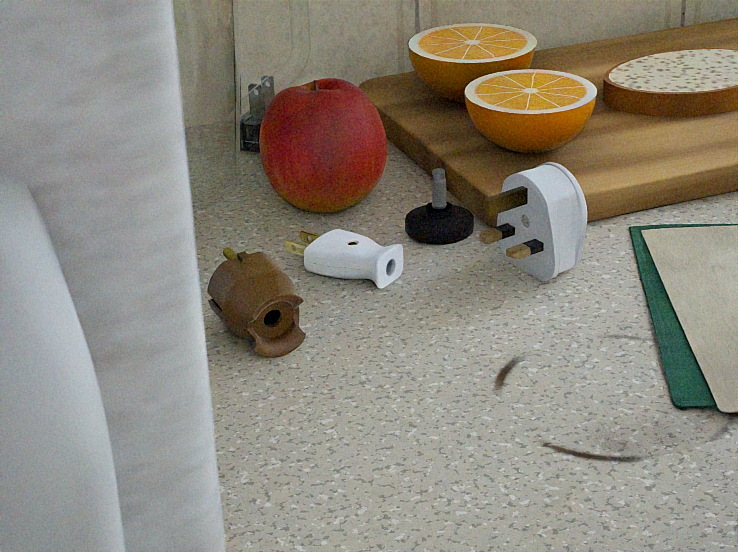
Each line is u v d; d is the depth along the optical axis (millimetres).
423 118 867
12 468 190
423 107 883
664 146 815
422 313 688
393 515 547
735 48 961
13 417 189
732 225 757
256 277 656
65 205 223
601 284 708
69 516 193
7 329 193
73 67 215
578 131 793
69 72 215
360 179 773
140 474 247
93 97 218
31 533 193
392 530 539
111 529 200
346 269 715
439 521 543
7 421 190
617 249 742
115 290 232
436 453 583
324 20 925
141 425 244
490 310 689
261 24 910
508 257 732
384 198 809
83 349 199
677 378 624
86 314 232
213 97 853
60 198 222
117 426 242
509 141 789
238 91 801
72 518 193
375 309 693
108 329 234
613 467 570
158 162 227
